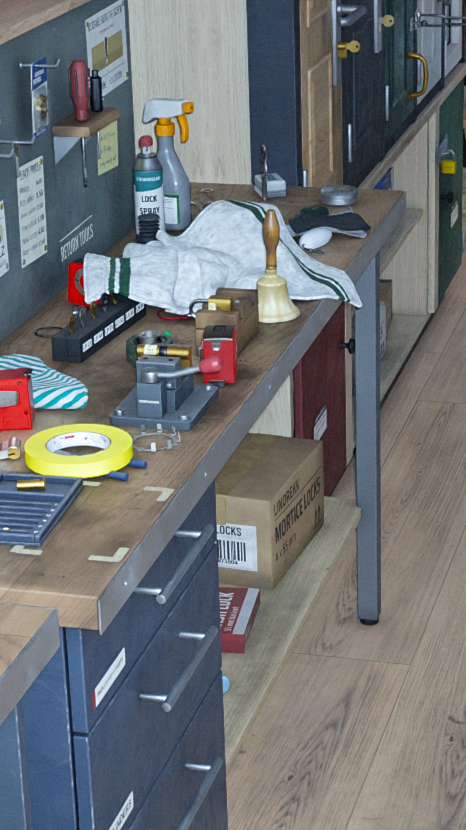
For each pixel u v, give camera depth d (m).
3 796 1.977
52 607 2.041
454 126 5.391
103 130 3.157
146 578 2.282
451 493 4.388
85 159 2.982
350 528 3.625
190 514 2.443
